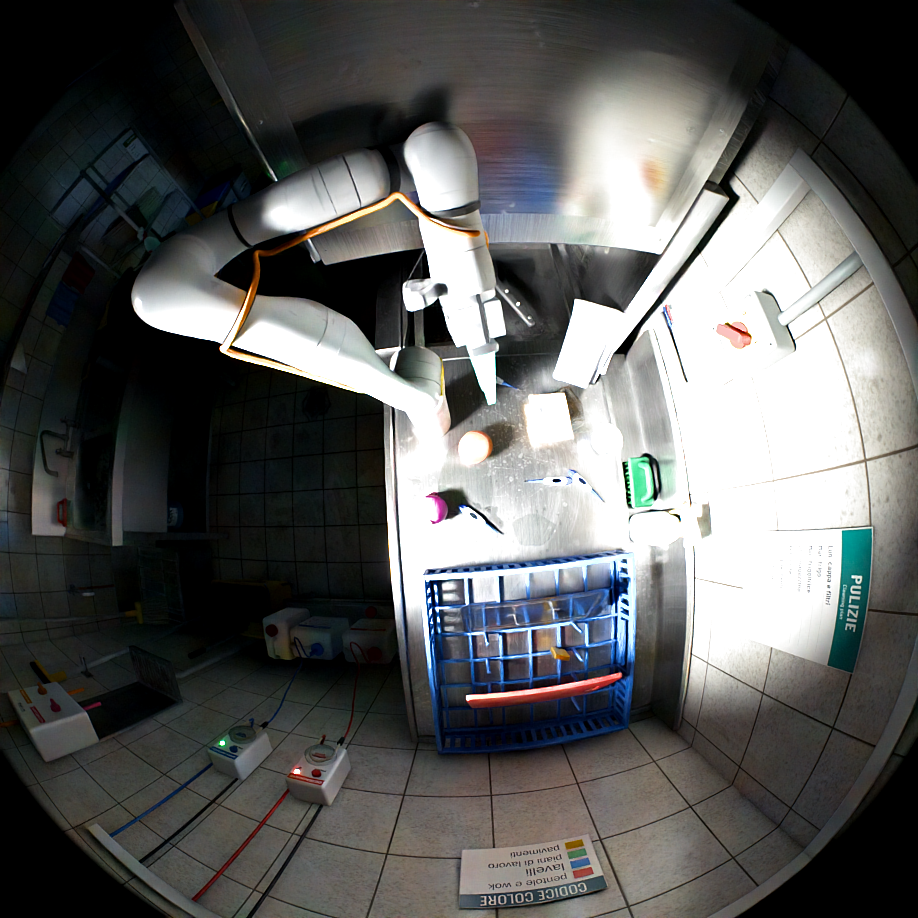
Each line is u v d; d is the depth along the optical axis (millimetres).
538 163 313
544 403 835
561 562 711
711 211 330
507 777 551
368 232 430
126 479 991
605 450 819
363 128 245
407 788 523
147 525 1095
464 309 355
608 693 716
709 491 581
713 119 163
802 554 304
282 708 848
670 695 604
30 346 597
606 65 143
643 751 528
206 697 787
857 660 137
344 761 560
